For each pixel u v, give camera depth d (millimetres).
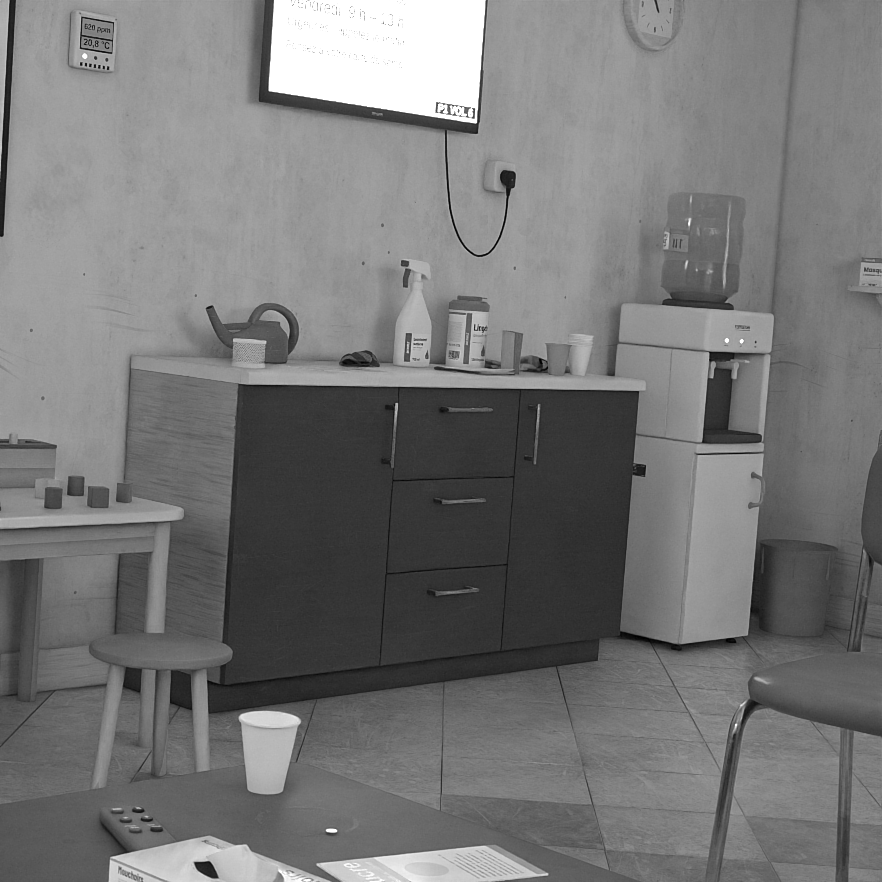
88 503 3856
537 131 5340
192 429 4288
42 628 4370
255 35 4610
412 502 4561
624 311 5563
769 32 6037
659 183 5739
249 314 4692
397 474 4516
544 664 5069
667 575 5458
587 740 4288
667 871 3353
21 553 3688
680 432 5420
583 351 5077
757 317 5505
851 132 5986
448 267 5155
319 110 4687
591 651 5200
